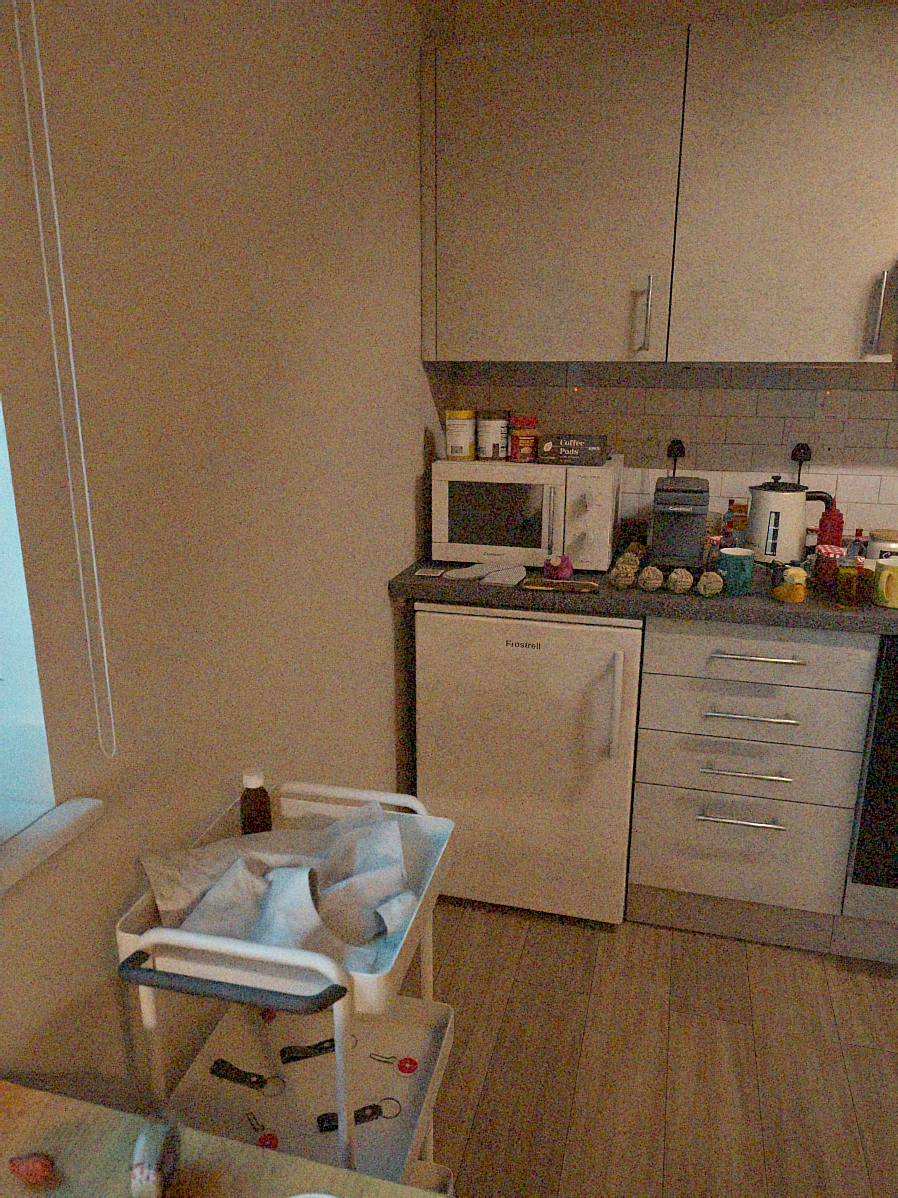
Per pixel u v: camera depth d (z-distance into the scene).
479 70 2.022
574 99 1.985
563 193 2.043
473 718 2.151
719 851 2.086
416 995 2.001
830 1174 1.565
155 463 1.149
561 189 2.042
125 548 1.101
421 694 2.172
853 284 1.934
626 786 2.089
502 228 2.100
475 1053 1.835
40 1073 1.018
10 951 0.955
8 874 0.882
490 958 2.125
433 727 2.187
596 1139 1.634
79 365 0.993
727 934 2.207
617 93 1.959
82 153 0.972
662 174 1.978
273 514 1.493
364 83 1.740
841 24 1.815
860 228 1.902
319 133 1.557
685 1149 1.613
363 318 1.829
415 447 2.247
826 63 1.840
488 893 2.272
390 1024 1.362
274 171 1.406
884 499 2.329
